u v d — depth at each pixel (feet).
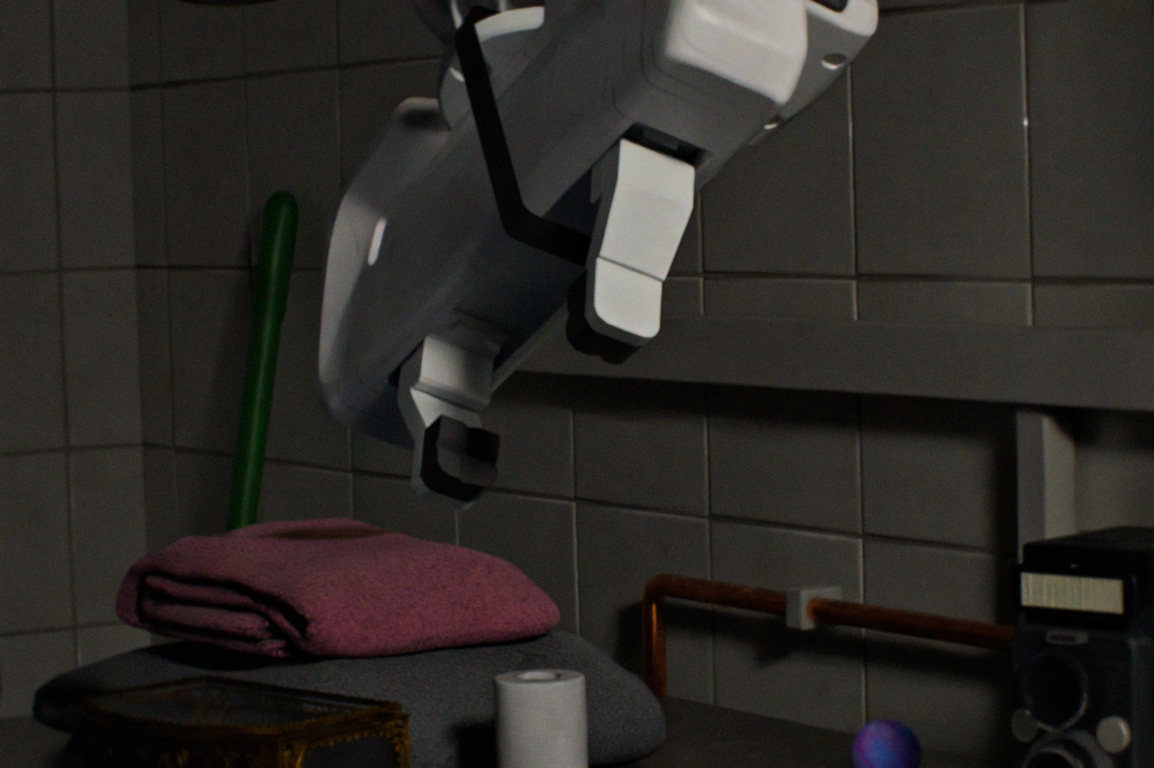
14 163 8.336
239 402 8.052
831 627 5.982
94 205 8.472
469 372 2.704
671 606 6.438
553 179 2.501
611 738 5.304
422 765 5.041
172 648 5.645
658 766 5.358
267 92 7.820
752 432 6.162
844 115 5.854
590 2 2.570
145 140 8.443
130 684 5.481
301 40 7.652
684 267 6.326
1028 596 4.349
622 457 6.558
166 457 8.445
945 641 5.536
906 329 5.550
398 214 2.824
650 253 2.439
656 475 6.455
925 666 5.745
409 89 7.221
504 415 6.948
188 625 5.410
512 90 2.666
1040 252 5.410
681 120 2.425
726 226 6.195
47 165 8.391
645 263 2.437
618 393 6.557
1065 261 5.357
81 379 8.469
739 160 6.145
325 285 2.862
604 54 2.476
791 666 6.098
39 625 8.423
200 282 8.204
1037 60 5.386
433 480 2.599
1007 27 5.447
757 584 6.178
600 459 6.630
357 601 5.202
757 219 6.106
